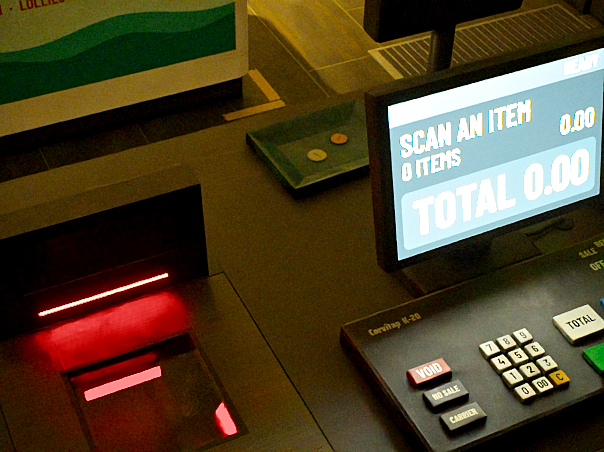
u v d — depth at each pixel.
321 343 1.197
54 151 2.978
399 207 1.110
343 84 3.273
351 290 1.265
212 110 3.150
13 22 2.675
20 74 2.780
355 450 1.083
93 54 2.843
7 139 2.920
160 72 2.982
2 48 2.708
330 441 1.091
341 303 1.248
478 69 1.087
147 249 1.212
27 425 1.100
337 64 3.362
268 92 3.228
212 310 1.235
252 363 1.172
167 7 2.856
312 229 1.350
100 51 2.847
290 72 3.320
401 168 1.091
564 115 1.162
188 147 1.481
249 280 1.275
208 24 2.952
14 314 1.179
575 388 1.109
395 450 1.084
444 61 1.197
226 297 1.252
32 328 1.203
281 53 3.407
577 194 1.218
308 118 1.512
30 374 1.154
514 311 1.195
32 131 2.941
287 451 1.081
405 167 1.093
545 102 1.142
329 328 1.216
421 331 1.169
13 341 1.191
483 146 1.128
